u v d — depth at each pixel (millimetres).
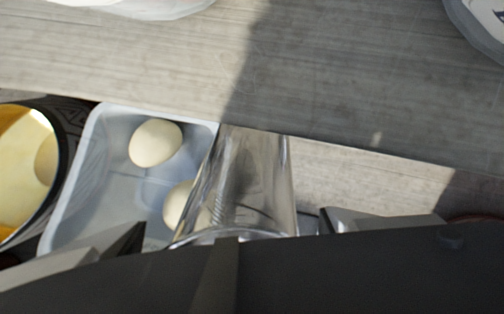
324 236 84
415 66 140
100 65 160
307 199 444
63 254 86
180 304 61
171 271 69
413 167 433
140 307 62
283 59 148
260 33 152
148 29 159
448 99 136
